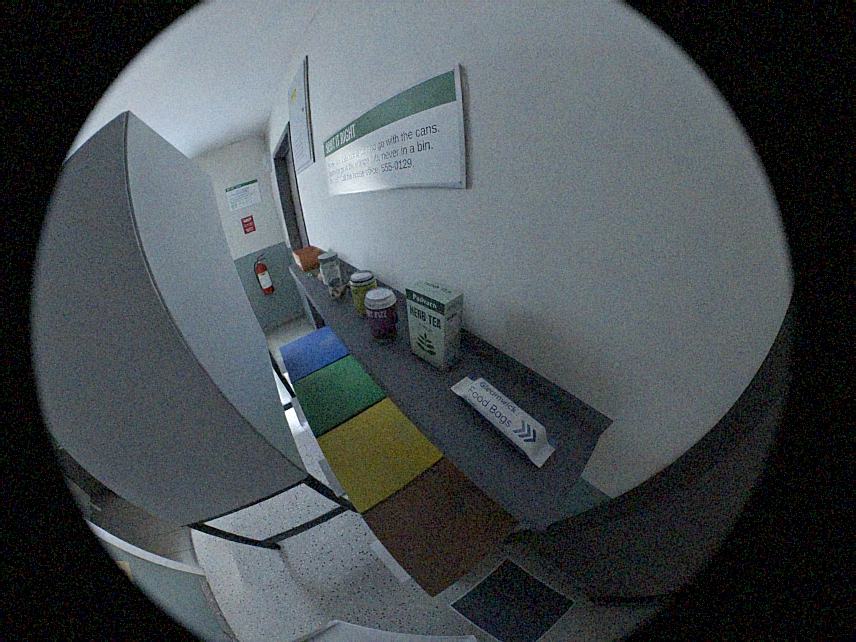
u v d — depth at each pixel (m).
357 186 0.553
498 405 0.293
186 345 0.266
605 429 0.250
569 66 0.096
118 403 0.157
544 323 0.304
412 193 0.412
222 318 0.520
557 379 0.316
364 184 0.522
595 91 0.098
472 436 0.307
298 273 0.935
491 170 0.264
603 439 0.260
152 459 0.223
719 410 0.078
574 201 0.198
